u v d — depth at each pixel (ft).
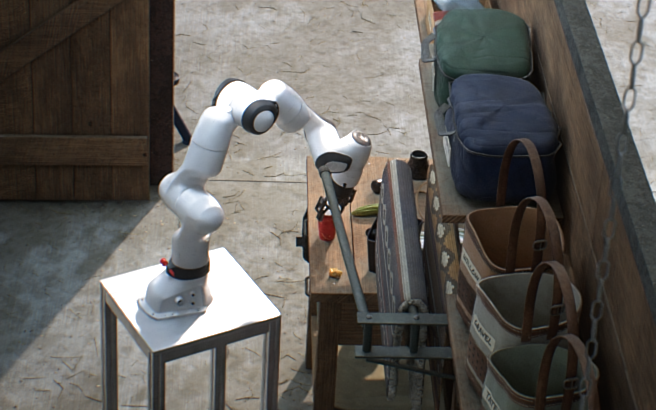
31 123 22.923
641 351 11.131
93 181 23.473
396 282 14.985
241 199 24.070
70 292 21.861
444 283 15.101
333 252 18.104
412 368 14.598
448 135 13.905
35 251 22.569
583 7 14.244
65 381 20.339
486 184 13.767
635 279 11.364
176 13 28.839
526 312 11.874
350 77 27.421
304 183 24.572
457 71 14.787
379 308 16.174
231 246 23.052
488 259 12.727
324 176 16.404
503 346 12.090
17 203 23.508
